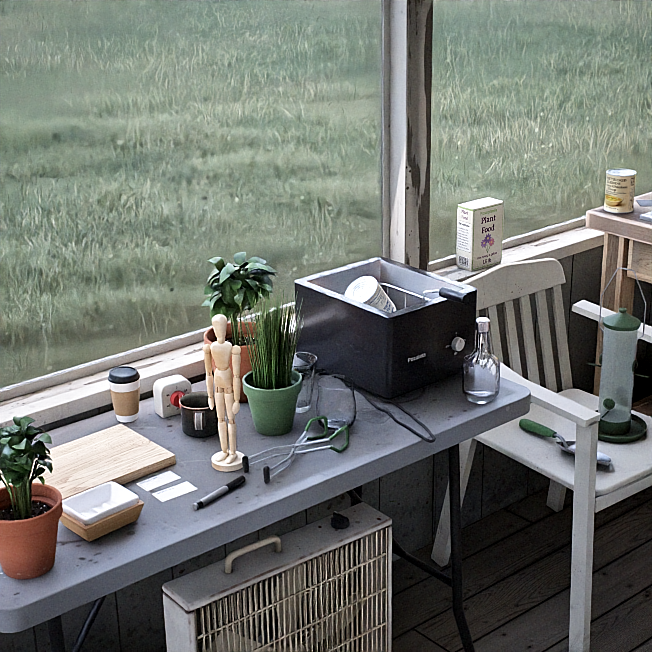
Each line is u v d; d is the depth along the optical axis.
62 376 2.567
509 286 3.202
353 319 2.567
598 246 3.561
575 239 3.484
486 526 3.508
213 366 2.562
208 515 2.132
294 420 2.489
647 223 3.293
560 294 3.329
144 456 2.307
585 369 3.688
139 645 2.810
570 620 2.922
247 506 2.160
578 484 2.808
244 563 2.385
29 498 1.944
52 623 2.058
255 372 2.457
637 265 3.400
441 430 2.435
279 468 2.293
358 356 2.585
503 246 3.398
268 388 2.399
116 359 2.645
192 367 2.670
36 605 1.896
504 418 2.555
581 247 3.481
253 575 2.344
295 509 2.217
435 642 2.994
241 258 2.543
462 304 2.613
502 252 3.380
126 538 2.063
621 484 2.872
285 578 2.436
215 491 2.187
